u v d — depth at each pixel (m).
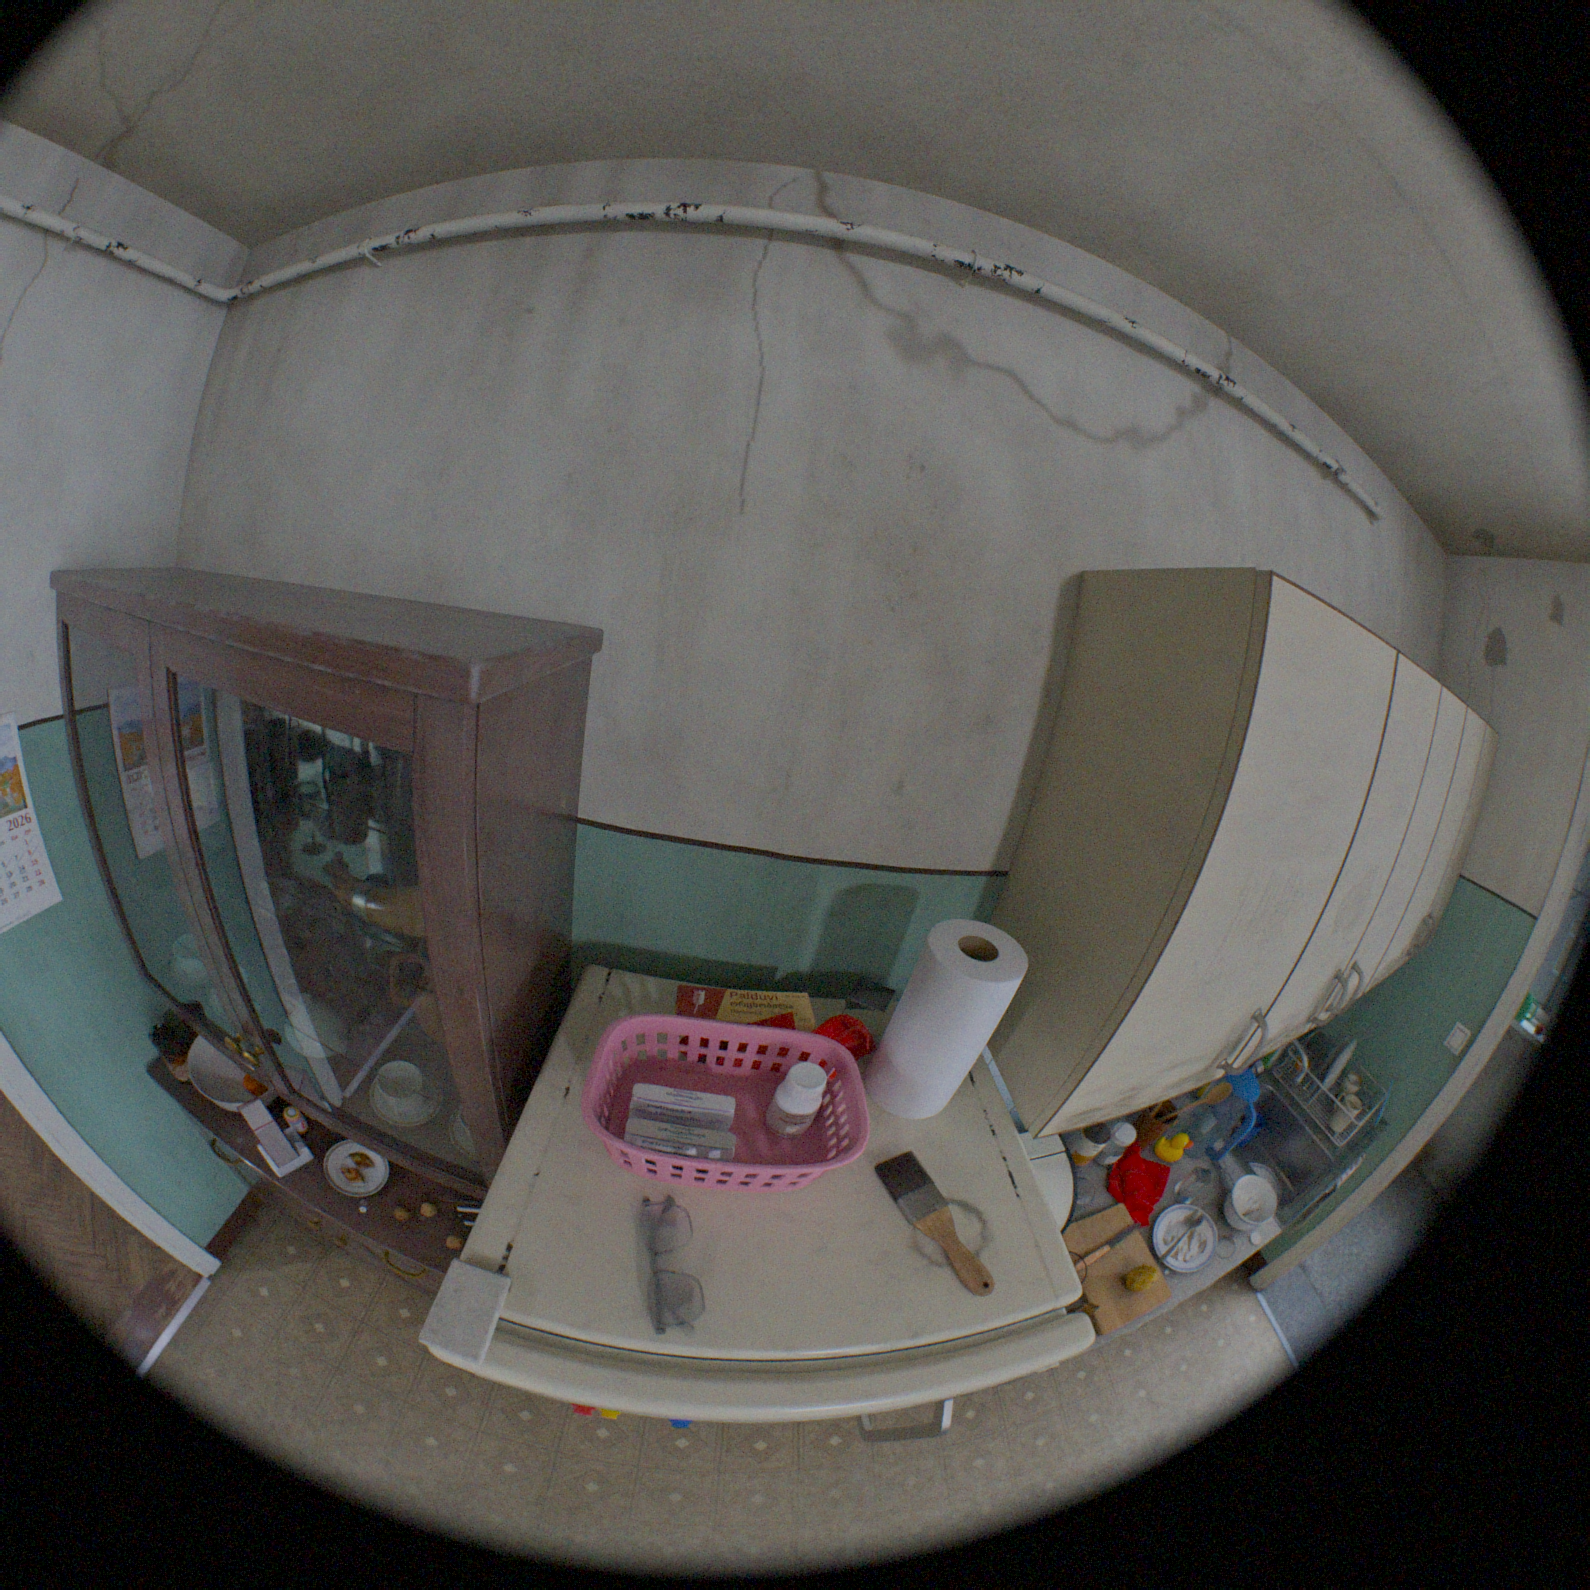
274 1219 0.499
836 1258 0.233
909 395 0.553
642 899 0.662
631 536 0.598
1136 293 0.492
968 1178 0.306
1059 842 0.526
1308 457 0.487
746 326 0.553
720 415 0.572
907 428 0.559
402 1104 0.526
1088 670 0.533
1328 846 0.283
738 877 0.649
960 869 0.630
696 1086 0.441
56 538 0.351
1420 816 0.259
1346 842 0.280
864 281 0.533
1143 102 0.187
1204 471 0.525
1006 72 0.242
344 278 0.562
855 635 0.597
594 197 0.532
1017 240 0.501
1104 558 0.561
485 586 0.617
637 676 0.620
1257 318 0.395
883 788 0.620
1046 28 0.158
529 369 0.575
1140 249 0.424
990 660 0.590
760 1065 0.454
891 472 0.568
